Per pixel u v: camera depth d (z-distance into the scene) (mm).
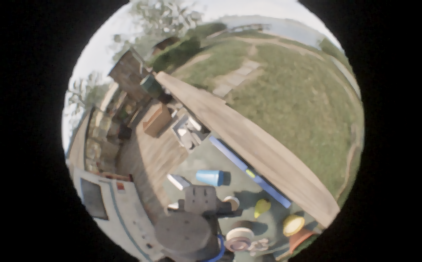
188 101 376
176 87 474
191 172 408
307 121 1239
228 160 379
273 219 194
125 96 1820
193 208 100
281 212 197
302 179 134
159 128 1683
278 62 2078
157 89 1663
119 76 1365
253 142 224
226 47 3733
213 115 301
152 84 1519
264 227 188
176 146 1428
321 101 1147
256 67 2359
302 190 120
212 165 392
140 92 2149
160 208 1024
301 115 1353
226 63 2812
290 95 1595
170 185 410
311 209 72
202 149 441
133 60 1417
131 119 2761
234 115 276
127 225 383
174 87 484
